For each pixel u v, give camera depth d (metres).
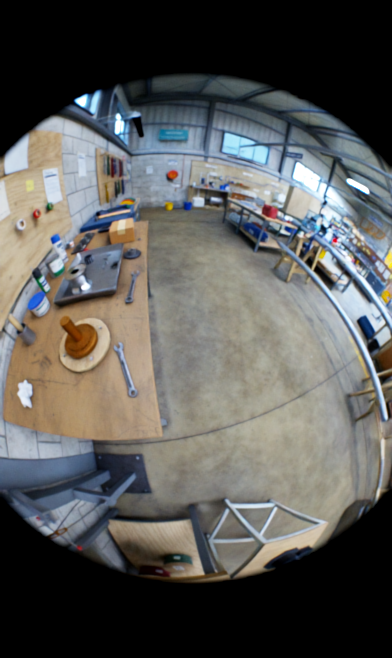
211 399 1.219
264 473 0.828
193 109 1.328
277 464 0.867
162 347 1.460
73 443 0.636
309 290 2.347
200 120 1.833
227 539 0.380
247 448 0.978
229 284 2.098
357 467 0.554
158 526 0.396
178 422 1.088
